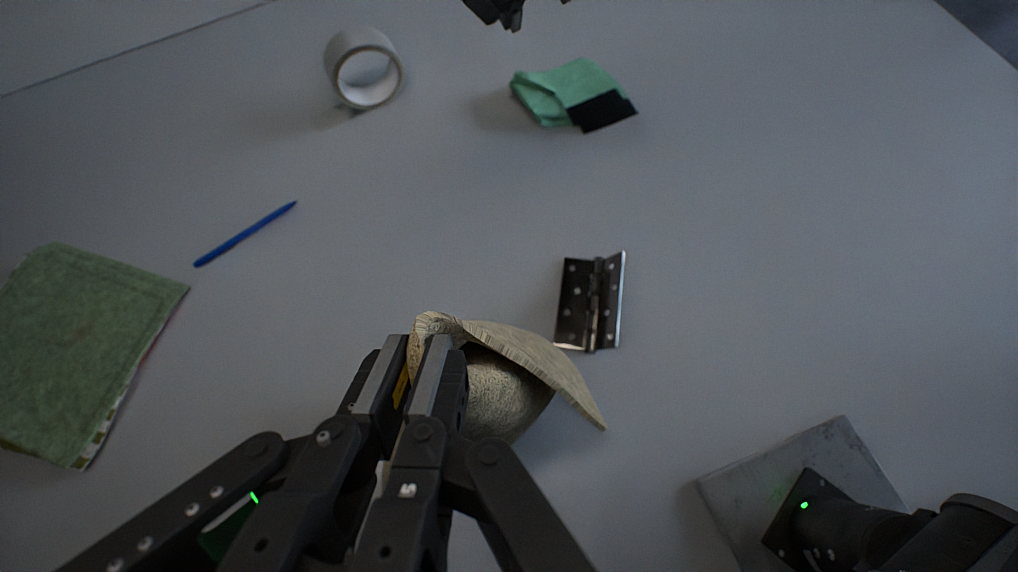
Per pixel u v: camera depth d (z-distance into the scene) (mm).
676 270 442
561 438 393
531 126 526
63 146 585
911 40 524
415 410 114
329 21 630
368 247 484
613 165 495
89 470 420
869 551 261
